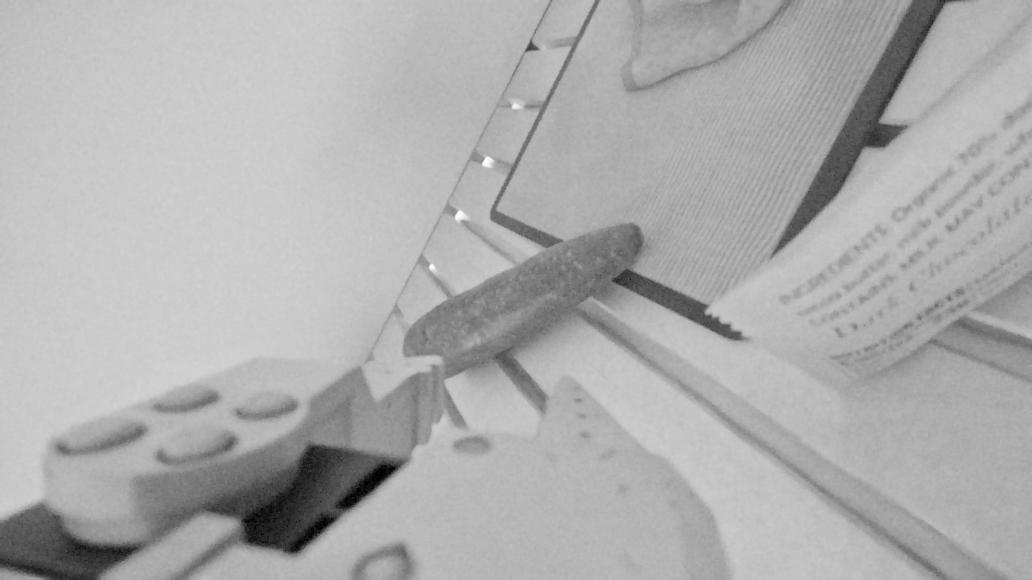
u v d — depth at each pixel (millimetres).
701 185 180
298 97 306
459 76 349
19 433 299
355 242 357
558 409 89
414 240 379
